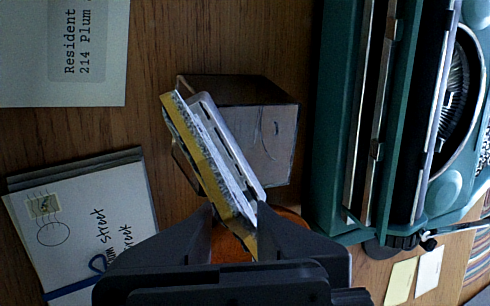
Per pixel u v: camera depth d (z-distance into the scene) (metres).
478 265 2.502
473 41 0.445
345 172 0.440
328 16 0.409
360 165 0.430
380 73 0.371
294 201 0.522
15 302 0.377
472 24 0.431
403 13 0.363
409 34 0.335
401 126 0.355
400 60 0.362
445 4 0.353
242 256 0.495
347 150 0.435
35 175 0.345
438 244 0.740
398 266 0.693
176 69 0.386
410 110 0.389
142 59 0.366
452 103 0.511
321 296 0.122
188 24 0.377
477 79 0.512
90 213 0.370
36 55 0.320
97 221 0.376
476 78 0.513
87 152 0.368
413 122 0.392
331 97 0.425
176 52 0.380
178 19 0.371
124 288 0.118
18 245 0.362
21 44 0.313
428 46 0.366
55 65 0.330
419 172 0.404
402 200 0.422
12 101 0.322
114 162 0.372
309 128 0.474
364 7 0.378
